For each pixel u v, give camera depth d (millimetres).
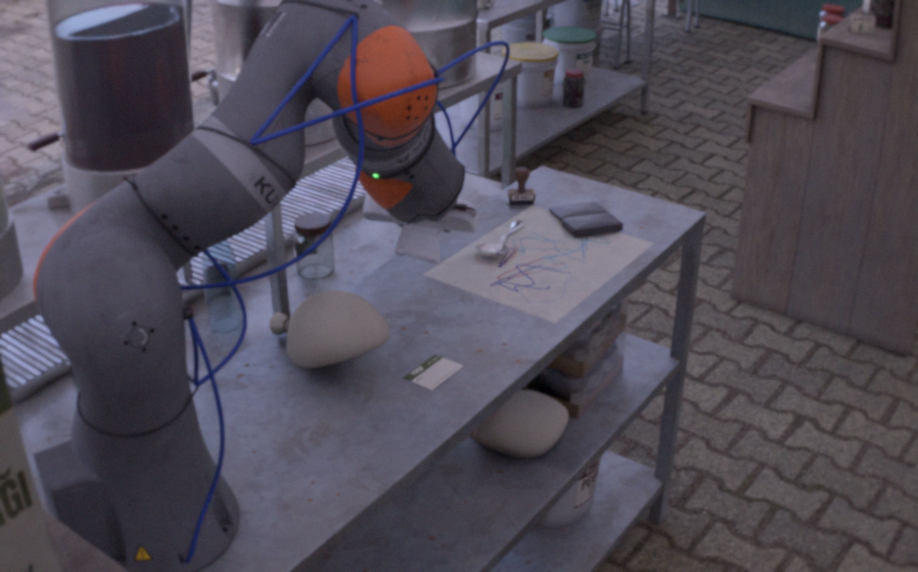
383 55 1238
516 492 2038
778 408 3114
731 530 2655
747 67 6034
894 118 3067
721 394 3182
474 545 1908
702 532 2652
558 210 2261
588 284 2008
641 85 5139
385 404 1675
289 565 1358
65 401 1802
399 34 1255
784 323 3539
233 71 1908
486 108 4025
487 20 3832
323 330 1654
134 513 1291
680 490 2797
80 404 1240
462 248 2134
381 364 1773
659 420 3076
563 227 2217
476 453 2144
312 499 1474
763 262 3552
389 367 1765
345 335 1647
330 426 1623
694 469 2877
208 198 1217
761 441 2975
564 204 2315
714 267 3890
